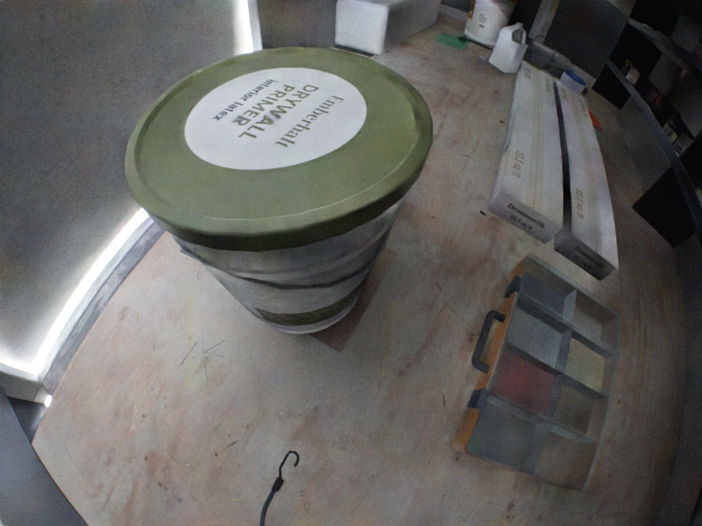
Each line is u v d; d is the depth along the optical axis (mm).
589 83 1412
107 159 568
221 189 191
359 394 458
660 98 705
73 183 498
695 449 243
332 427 429
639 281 601
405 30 1114
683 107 644
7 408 300
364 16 918
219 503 345
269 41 785
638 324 531
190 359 463
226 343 484
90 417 376
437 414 444
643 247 671
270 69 280
